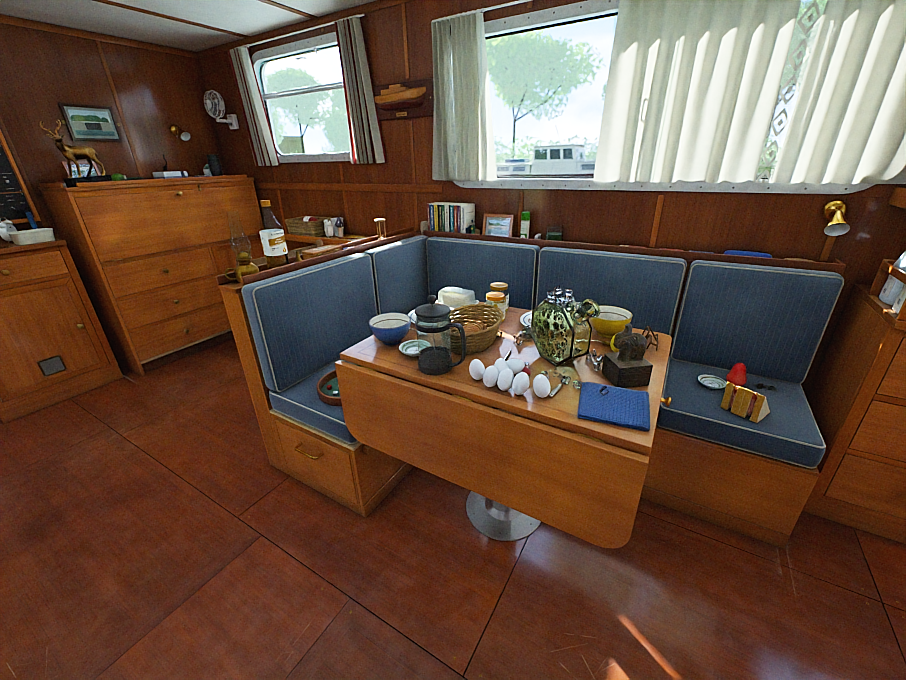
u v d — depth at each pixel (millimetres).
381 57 2094
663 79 1481
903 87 1215
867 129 1268
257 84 2581
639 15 1467
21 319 2085
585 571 1283
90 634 1140
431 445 1095
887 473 1292
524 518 1464
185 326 2717
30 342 2132
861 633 1097
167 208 2487
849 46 1237
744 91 1406
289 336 1493
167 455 1843
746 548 1343
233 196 2828
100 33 2359
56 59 2227
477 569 1298
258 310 1368
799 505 1265
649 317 1664
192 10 2053
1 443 1949
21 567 1337
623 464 801
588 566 1298
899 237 1353
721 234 1612
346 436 1357
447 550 1363
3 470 1773
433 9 1868
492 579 1266
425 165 2198
